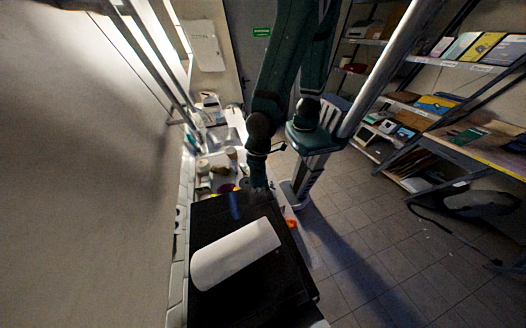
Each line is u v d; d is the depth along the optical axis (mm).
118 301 75
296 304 298
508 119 1151
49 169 67
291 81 244
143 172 127
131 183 110
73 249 66
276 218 437
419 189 1521
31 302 50
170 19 682
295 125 642
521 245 1280
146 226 109
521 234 1288
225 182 858
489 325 967
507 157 980
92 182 84
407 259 1248
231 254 280
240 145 1388
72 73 96
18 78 69
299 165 1089
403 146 1606
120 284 79
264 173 348
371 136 1981
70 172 75
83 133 89
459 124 1307
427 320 990
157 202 131
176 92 317
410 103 1470
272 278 329
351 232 1421
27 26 80
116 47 157
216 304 301
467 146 1076
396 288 1113
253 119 245
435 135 1190
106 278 74
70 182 73
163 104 224
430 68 1458
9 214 52
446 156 1157
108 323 68
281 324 325
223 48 1581
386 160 1857
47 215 62
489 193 1247
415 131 1524
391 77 1483
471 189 1486
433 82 1473
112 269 78
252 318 285
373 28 1500
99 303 68
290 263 349
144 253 100
